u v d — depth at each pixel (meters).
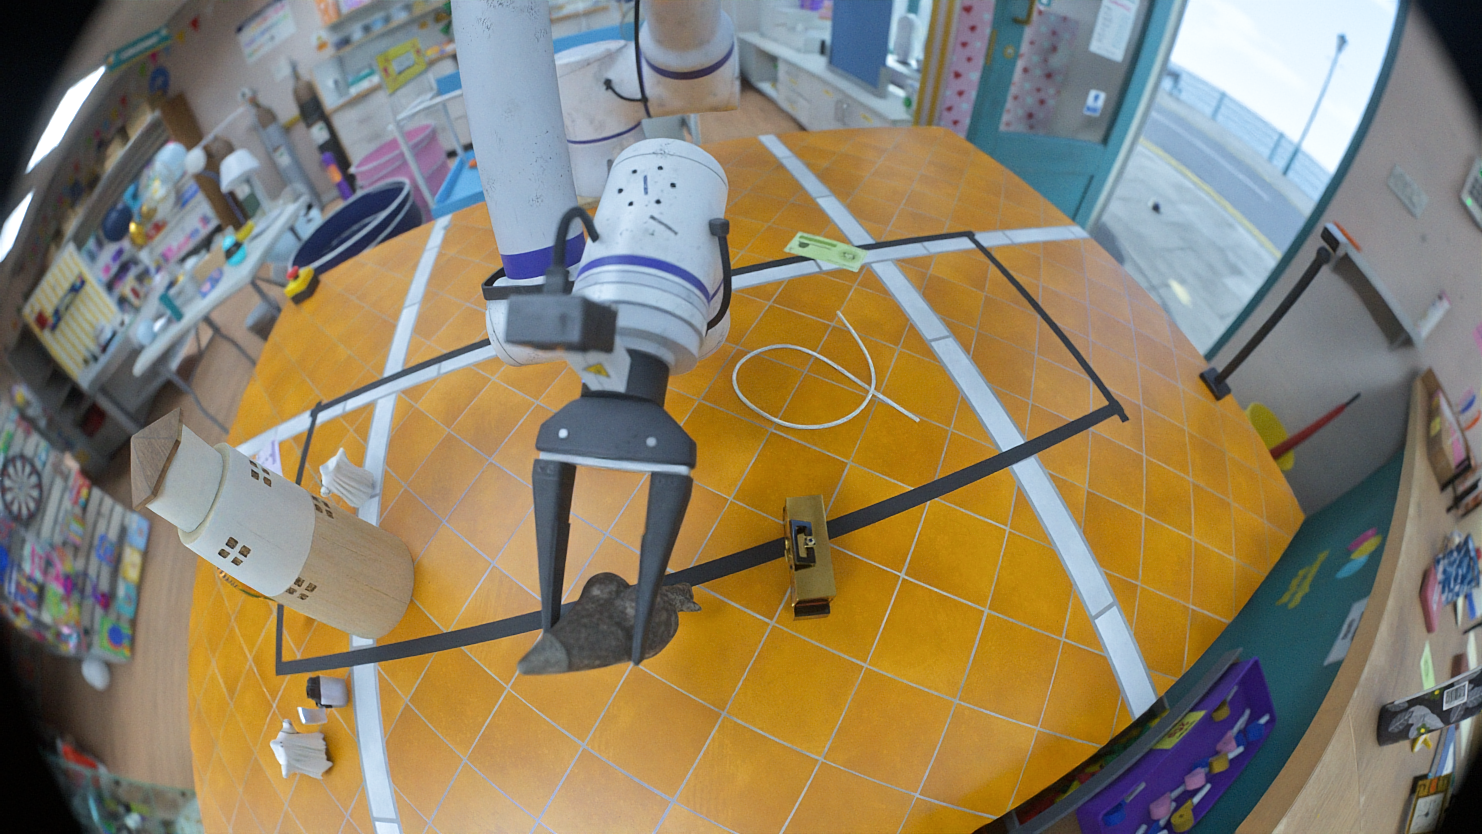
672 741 0.337
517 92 0.269
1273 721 0.271
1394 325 0.398
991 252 0.708
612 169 0.304
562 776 0.313
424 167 1.444
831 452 0.495
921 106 1.550
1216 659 0.601
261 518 0.224
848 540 0.440
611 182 0.294
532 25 0.243
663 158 0.286
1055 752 0.308
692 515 0.457
